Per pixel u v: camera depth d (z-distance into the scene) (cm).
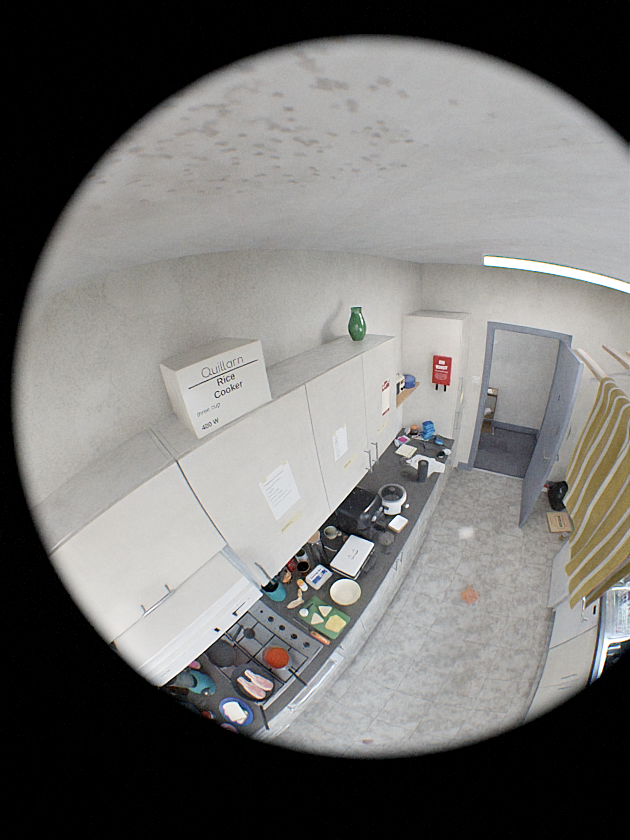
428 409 261.0
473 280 241.3
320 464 107.0
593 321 187.3
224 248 72.5
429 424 255.8
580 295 185.5
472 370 283.9
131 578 32.4
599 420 42.0
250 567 74.5
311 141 19.5
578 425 235.3
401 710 79.5
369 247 129.2
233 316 89.7
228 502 65.8
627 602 57.2
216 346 70.2
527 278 210.5
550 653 87.6
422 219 64.9
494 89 7.5
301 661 77.2
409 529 164.3
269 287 102.0
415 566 215.5
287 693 56.9
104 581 24.0
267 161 22.4
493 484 307.8
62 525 19.9
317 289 129.9
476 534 241.3
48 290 18.8
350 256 148.4
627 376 40.5
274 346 112.8
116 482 39.0
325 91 10.1
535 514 248.2
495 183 30.6
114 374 50.5
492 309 244.2
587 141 8.9
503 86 6.6
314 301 130.1
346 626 100.4
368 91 10.5
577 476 44.6
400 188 39.2
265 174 26.4
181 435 60.4
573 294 189.7
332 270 136.9
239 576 55.5
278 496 85.9
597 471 36.5
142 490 40.6
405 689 98.8
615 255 50.5
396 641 143.5
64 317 29.4
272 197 37.1
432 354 235.0
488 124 13.8
